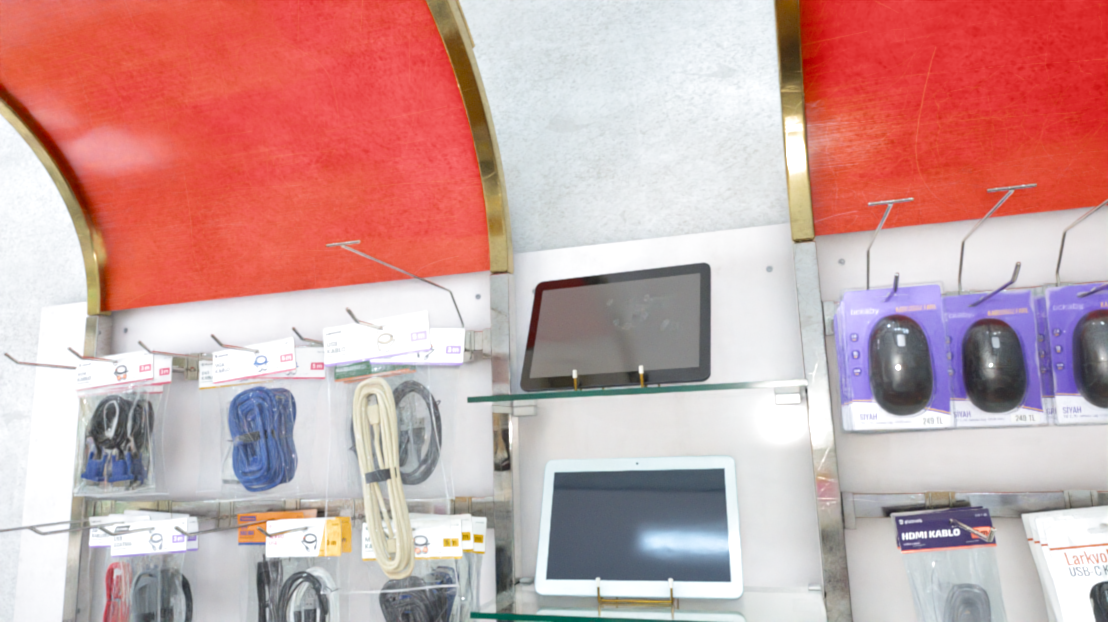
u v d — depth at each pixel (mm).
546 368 920
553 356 926
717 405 952
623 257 1021
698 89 1048
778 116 1008
